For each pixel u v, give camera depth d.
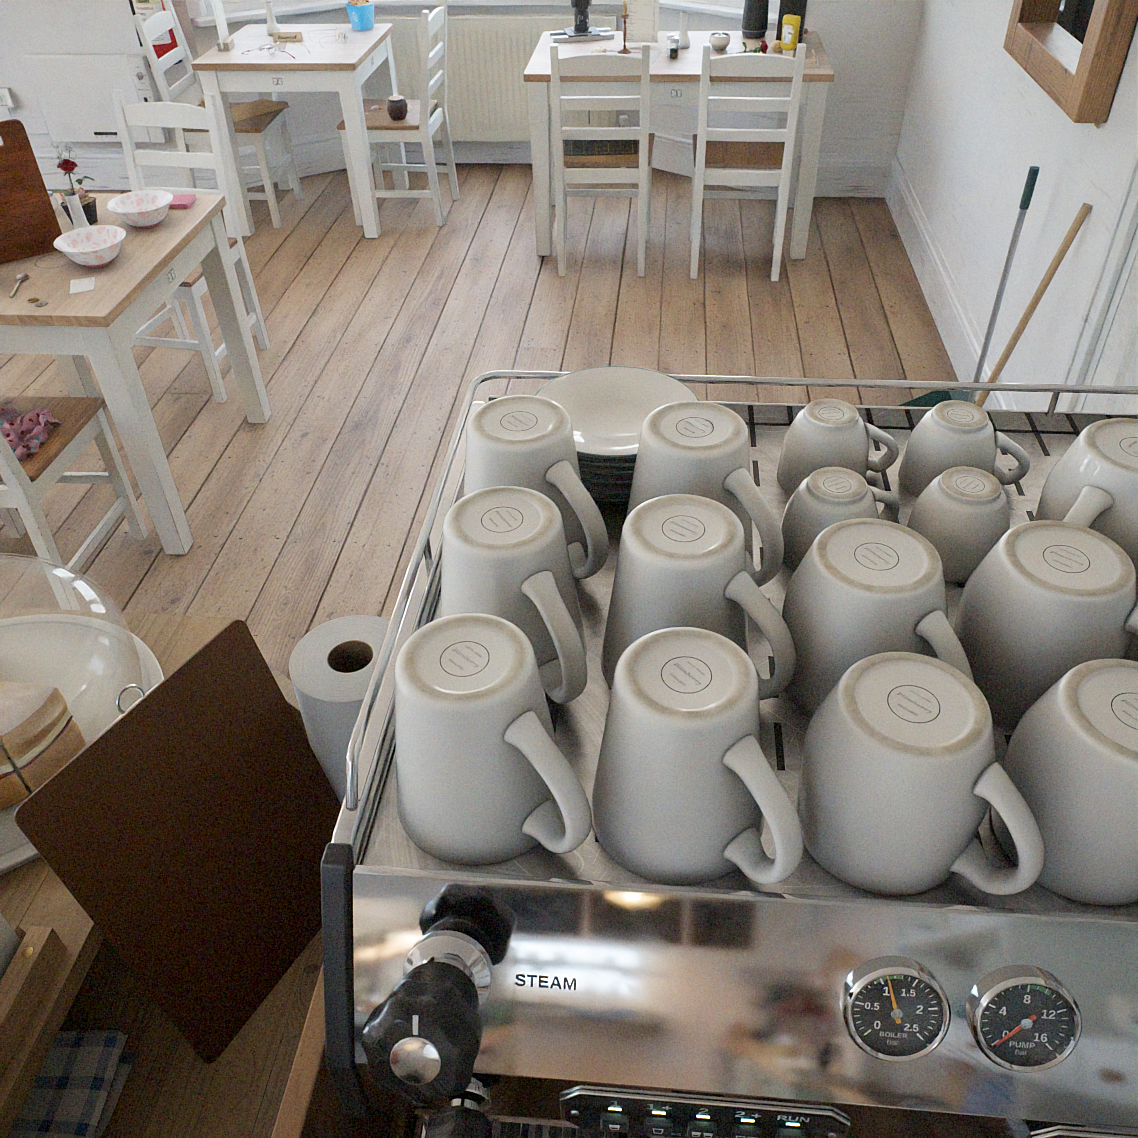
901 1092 0.457
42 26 4.727
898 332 3.802
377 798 0.505
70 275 2.548
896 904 0.444
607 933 0.457
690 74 3.871
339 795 0.964
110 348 2.439
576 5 4.248
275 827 0.895
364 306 4.078
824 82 3.862
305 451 3.266
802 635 0.516
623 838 0.462
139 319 2.566
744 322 3.894
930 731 0.420
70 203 2.628
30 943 0.712
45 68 4.776
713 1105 0.469
